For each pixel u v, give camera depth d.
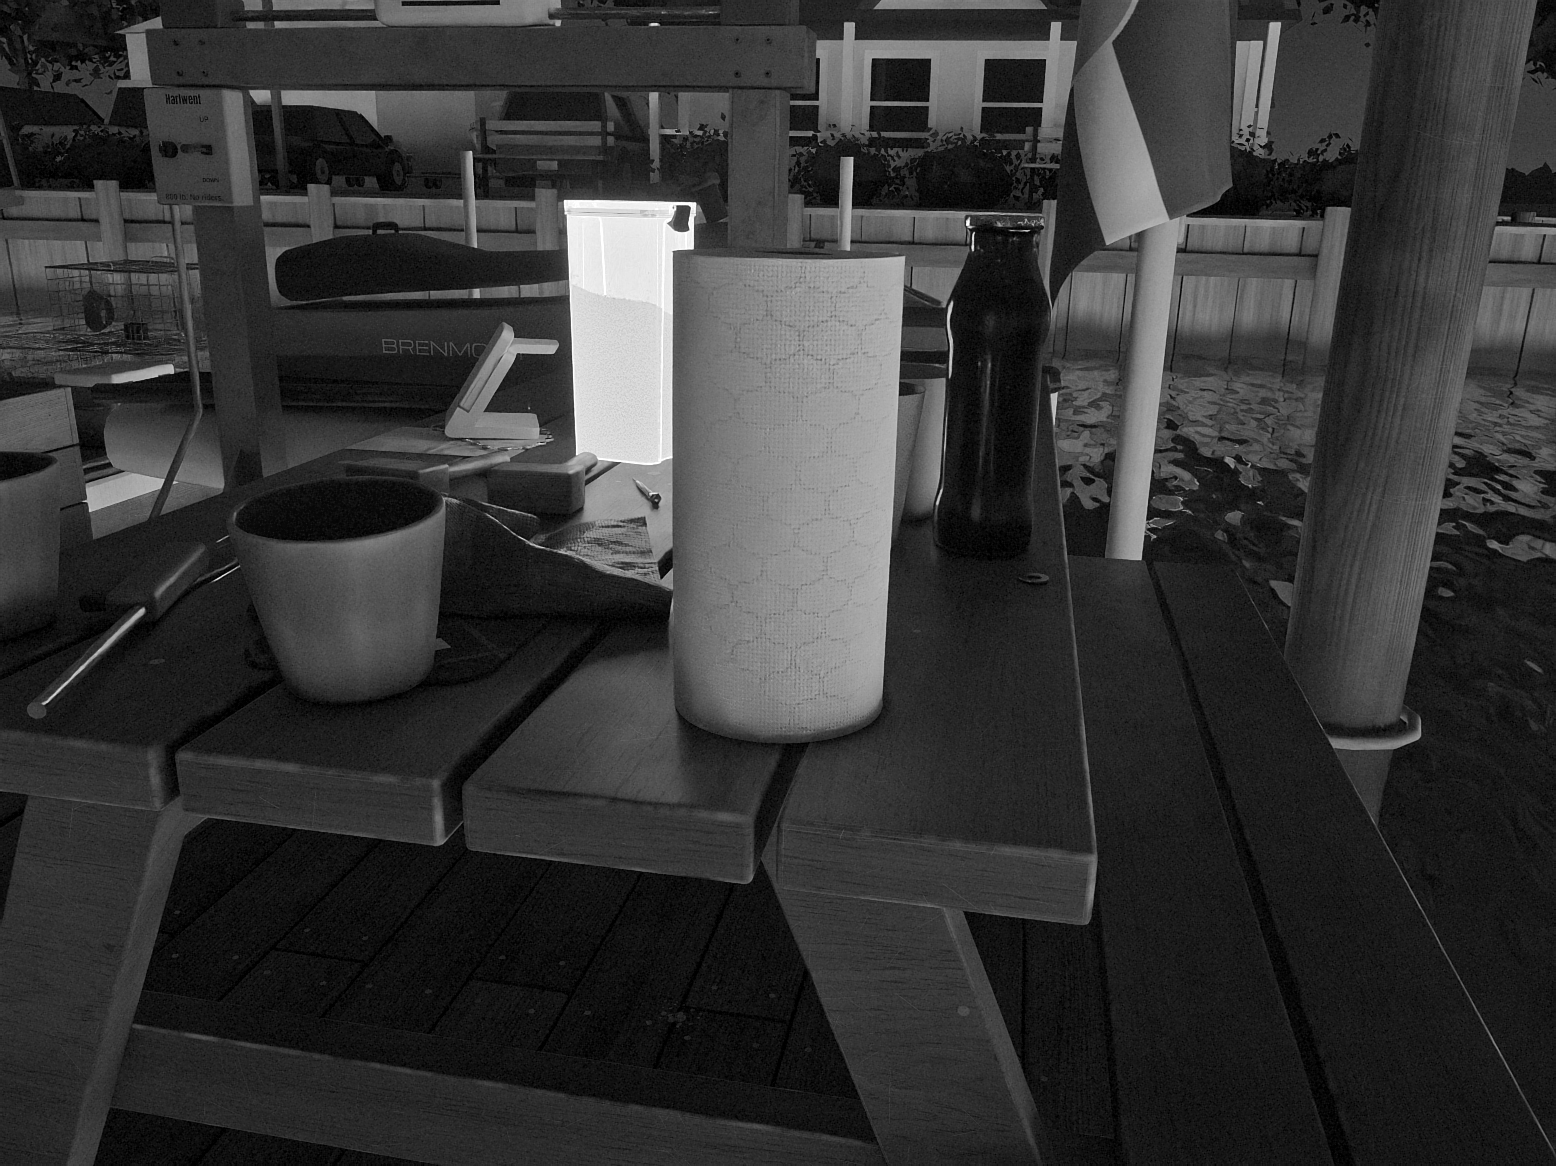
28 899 0.816
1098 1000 1.574
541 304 3.626
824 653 0.591
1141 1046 0.834
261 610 0.615
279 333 3.796
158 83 3.009
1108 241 2.176
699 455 0.574
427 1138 0.862
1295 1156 0.739
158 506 3.158
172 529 0.947
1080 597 1.774
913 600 0.819
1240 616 1.707
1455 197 2.197
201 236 3.129
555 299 4.018
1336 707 2.520
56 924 0.818
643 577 0.834
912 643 0.740
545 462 1.206
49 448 3.050
